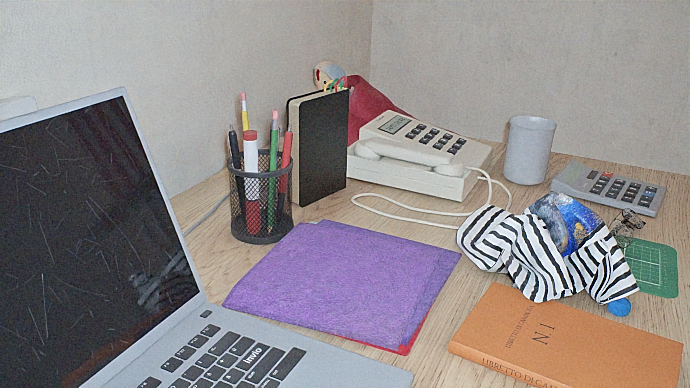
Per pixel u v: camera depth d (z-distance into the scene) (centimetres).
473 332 57.1
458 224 80.5
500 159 103.4
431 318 61.2
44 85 70.9
